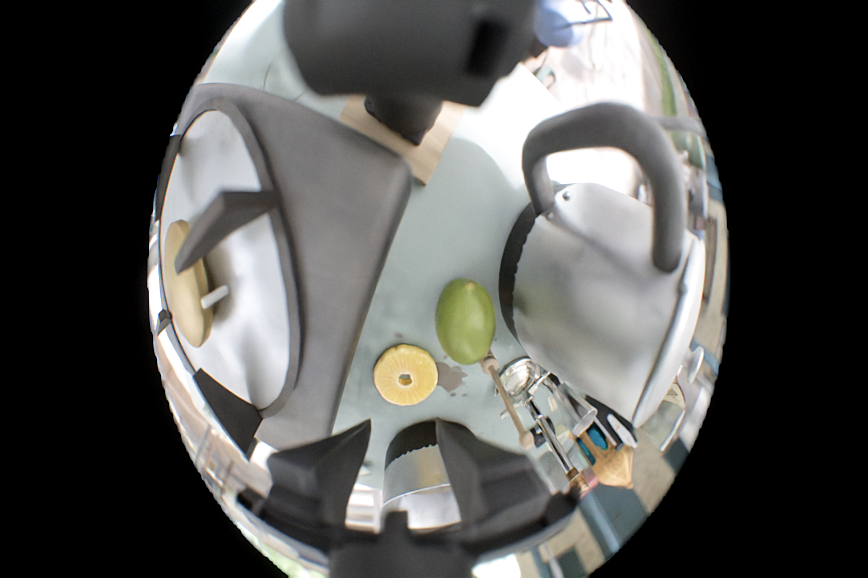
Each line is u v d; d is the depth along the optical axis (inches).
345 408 8.19
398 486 6.27
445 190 6.49
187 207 2.30
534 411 7.48
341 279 3.78
